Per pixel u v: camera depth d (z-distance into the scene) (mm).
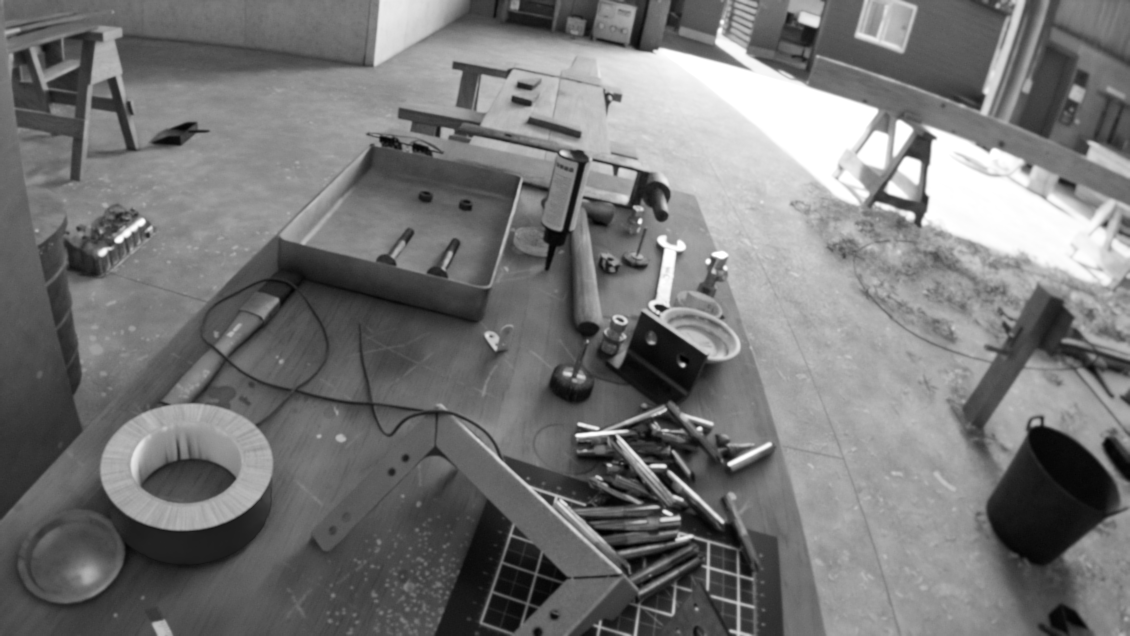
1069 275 3422
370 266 653
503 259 777
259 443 427
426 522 428
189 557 362
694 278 791
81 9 5806
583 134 1882
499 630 353
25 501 389
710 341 649
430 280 640
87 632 317
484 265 751
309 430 495
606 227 897
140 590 350
